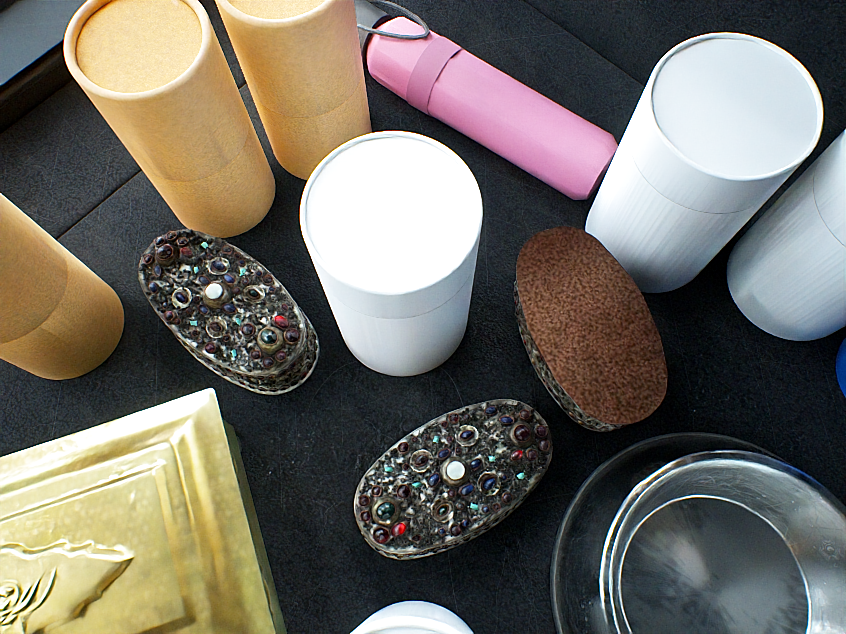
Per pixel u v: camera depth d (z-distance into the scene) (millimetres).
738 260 474
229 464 382
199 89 369
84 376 471
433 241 337
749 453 399
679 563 425
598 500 415
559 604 414
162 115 367
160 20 373
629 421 404
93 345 451
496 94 483
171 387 468
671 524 432
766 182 350
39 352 419
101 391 467
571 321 424
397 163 351
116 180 518
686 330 480
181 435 382
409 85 501
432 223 340
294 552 434
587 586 388
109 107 363
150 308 486
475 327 481
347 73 427
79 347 440
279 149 492
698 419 461
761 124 358
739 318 483
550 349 418
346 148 353
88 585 350
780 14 428
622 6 510
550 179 488
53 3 517
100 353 463
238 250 456
